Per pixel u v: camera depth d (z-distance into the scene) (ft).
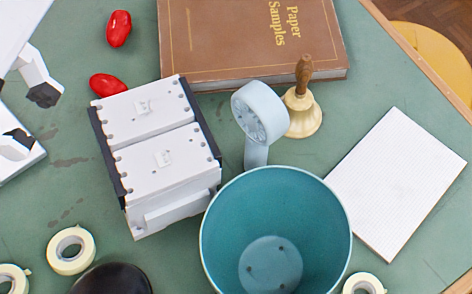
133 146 2.650
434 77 3.656
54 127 3.054
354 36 3.745
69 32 3.410
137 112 2.734
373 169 3.183
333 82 3.510
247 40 3.448
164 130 2.759
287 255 2.849
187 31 3.415
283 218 2.872
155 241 2.802
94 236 2.769
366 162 3.200
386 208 3.063
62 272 2.626
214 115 3.249
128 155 2.622
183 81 2.877
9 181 2.854
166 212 2.671
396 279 2.885
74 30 3.424
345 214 2.622
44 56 3.290
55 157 2.962
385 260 2.913
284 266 2.816
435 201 3.132
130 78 3.298
